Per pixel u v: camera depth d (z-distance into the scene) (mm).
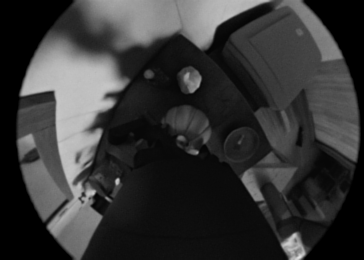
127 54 153
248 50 264
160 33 161
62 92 76
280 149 1068
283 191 1342
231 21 260
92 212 881
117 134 58
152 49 197
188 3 107
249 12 218
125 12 64
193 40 280
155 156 65
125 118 277
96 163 387
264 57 258
